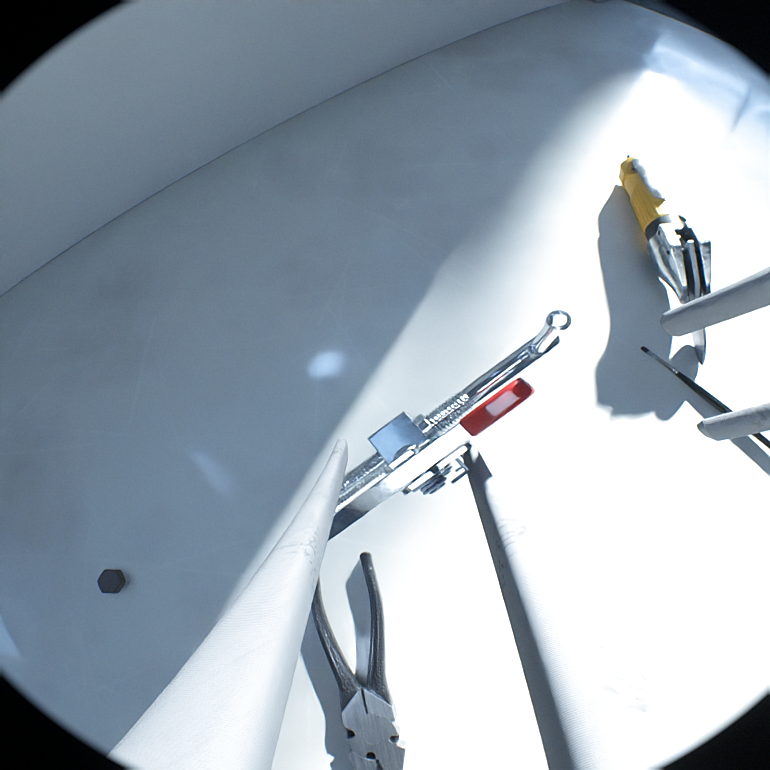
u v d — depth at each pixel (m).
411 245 0.461
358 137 0.551
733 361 0.368
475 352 0.399
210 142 0.544
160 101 0.462
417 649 0.303
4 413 0.431
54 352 0.457
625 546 0.317
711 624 0.285
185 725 0.051
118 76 0.410
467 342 0.405
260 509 0.359
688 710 0.260
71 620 0.333
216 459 0.383
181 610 0.330
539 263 0.434
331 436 0.380
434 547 0.333
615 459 0.345
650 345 0.383
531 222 0.458
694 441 0.343
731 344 0.375
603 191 0.467
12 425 0.423
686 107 0.523
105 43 0.371
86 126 0.431
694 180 0.463
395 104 0.576
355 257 0.463
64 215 0.492
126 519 0.367
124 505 0.373
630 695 0.056
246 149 0.568
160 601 0.335
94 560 0.354
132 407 0.415
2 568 0.358
